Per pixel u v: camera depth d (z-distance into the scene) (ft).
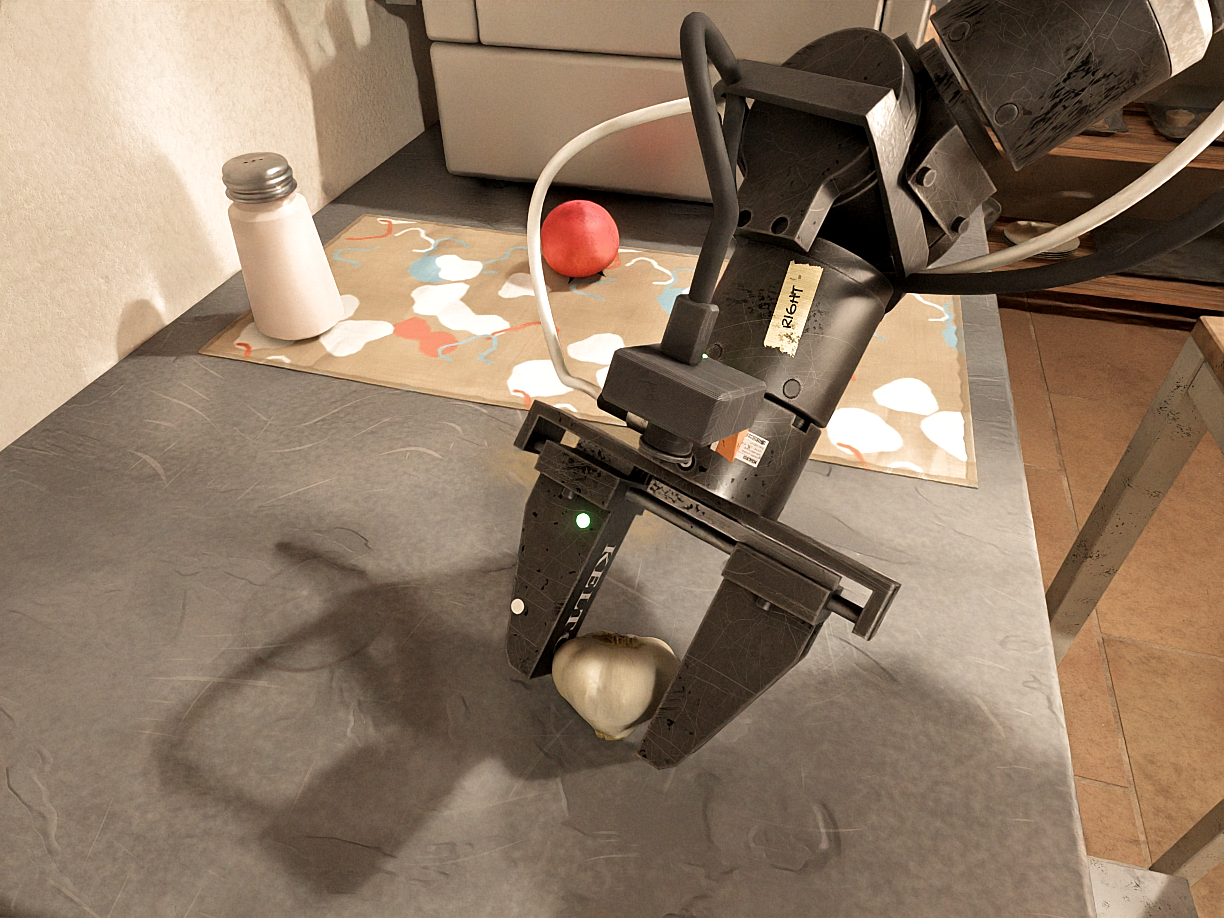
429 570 1.220
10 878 0.884
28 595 1.186
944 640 1.118
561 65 1.984
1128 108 6.972
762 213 0.856
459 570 1.219
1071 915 0.850
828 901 0.862
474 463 1.407
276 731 1.017
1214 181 7.330
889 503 1.326
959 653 1.101
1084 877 0.881
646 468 0.947
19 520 1.305
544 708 1.040
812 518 1.300
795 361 0.855
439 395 1.554
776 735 1.010
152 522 1.300
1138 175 7.467
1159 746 4.093
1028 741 1.002
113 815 0.936
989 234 7.741
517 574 1.001
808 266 0.847
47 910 0.859
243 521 1.301
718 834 0.917
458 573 1.215
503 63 2.020
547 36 1.948
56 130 1.452
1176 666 4.455
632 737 1.009
